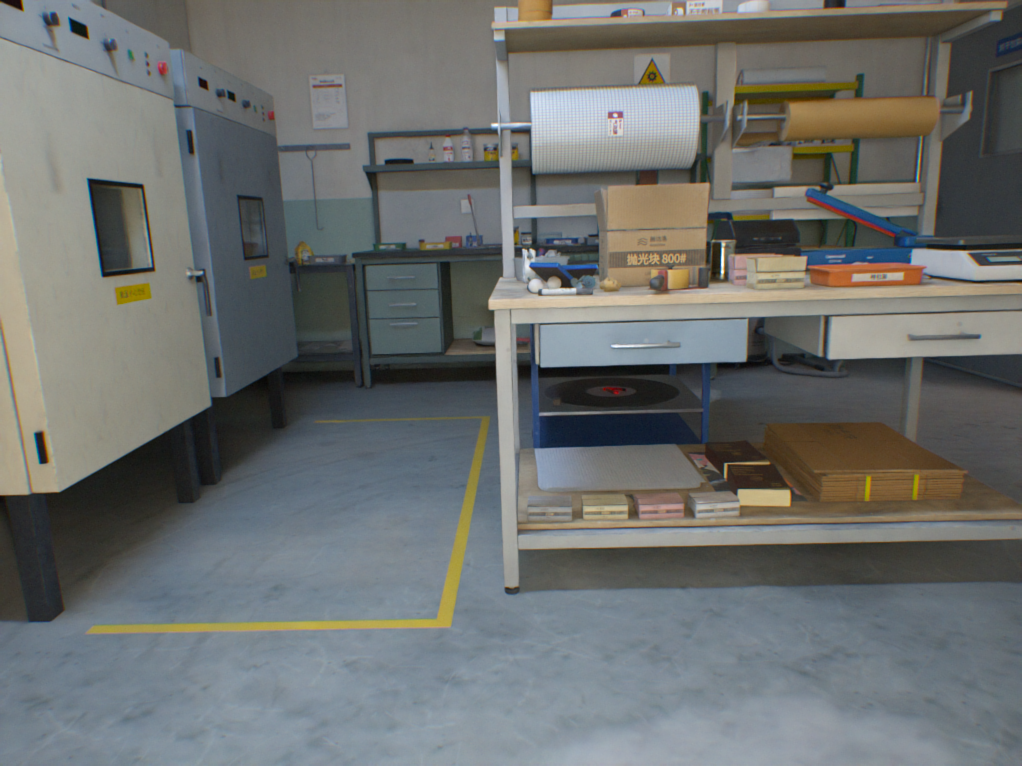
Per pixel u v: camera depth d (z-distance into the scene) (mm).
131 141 2205
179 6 4723
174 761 1400
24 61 1740
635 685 1584
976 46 4324
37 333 1760
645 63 4830
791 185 4982
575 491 2223
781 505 2053
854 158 4505
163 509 2704
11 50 1697
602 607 1911
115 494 2881
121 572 2203
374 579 2106
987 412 3646
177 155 2496
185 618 1925
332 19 4814
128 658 1749
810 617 1831
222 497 2809
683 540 1950
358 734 1458
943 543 2217
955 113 2290
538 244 4786
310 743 1437
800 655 1673
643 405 2764
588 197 5011
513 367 2609
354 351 4648
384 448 3374
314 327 5261
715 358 1844
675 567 2119
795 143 4531
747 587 1990
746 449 2406
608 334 1836
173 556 2302
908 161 4932
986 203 4301
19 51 1724
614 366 5135
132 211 2271
